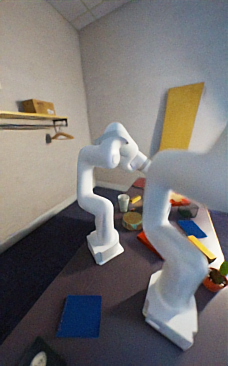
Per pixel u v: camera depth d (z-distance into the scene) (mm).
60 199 2313
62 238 1731
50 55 1683
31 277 1278
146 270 474
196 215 752
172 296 293
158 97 1870
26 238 1762
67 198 2475
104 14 1732
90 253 552
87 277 462
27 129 1593
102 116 2426
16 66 1377
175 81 1703
